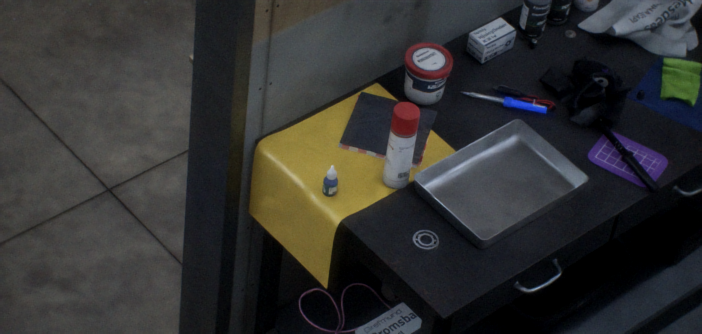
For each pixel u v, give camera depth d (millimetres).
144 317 5469
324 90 4817
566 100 4950
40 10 6326
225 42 4478
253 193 4833
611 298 5443
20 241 5621
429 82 4822
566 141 4847
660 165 4816
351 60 4814
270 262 5021
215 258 5000
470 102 4912
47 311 5449
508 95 4935
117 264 5596
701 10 5178
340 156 4728
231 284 5094
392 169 4624
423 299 4435
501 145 4808
